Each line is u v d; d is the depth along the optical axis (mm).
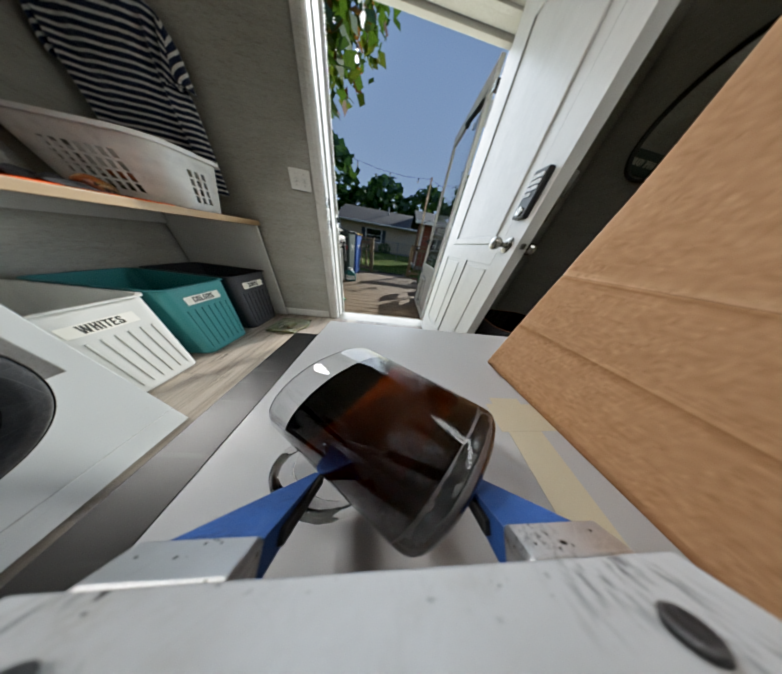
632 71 374
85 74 735
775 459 74
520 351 189
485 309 797
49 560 67
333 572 72
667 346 100
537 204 541
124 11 649
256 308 1340
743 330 81
